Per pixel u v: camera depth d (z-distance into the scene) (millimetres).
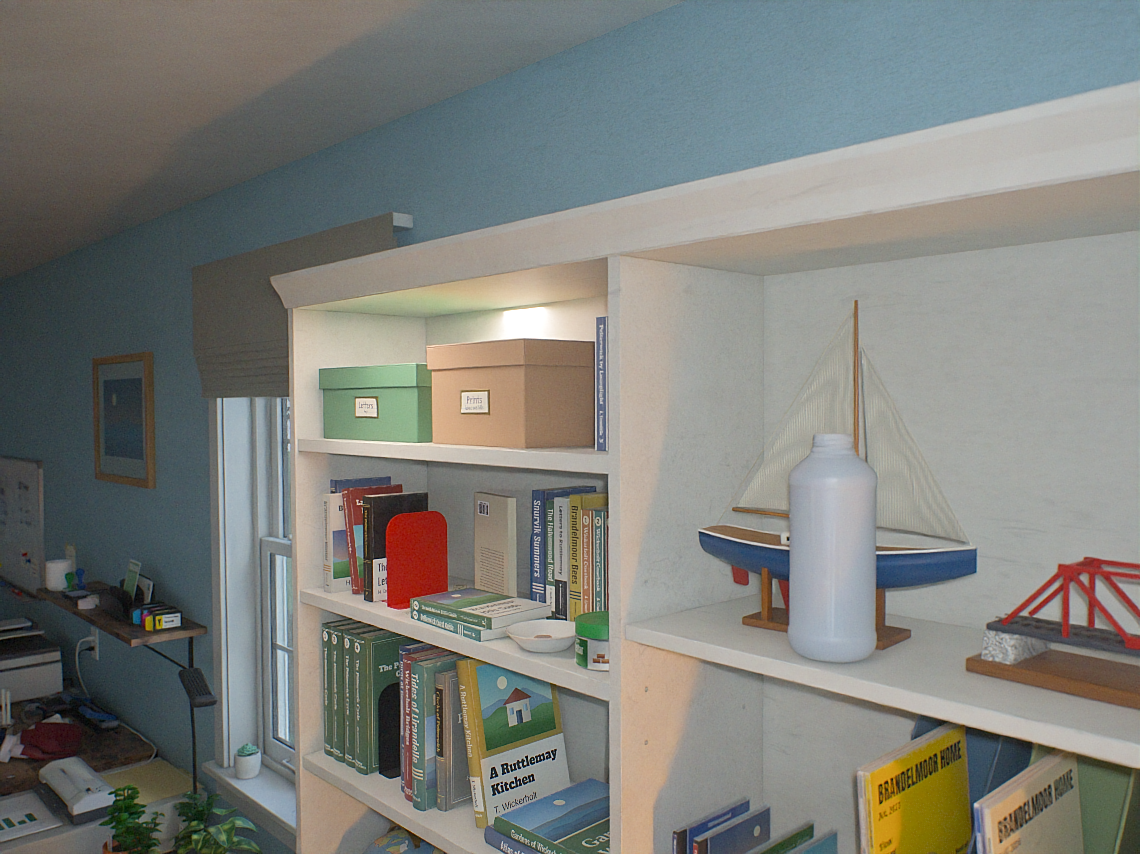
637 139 1458
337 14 1422
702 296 1174
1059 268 990
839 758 1199
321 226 2193
